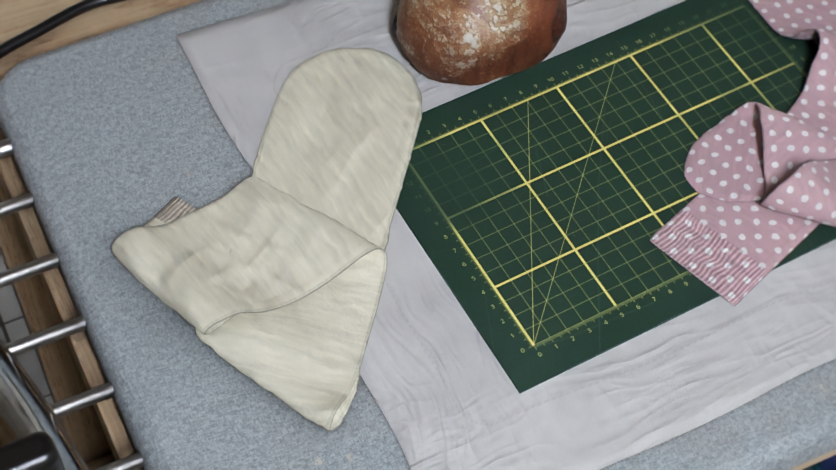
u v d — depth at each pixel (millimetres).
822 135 918
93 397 849
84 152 925
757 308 871
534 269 881
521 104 943
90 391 850
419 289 876
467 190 909
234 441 826
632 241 891
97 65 960
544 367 847
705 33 974
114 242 879
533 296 871
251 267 873
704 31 975
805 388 846
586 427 830
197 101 946
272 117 936
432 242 890
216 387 843
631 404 838
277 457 821
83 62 962
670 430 830
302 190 907
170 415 834
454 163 919
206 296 848
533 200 906
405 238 894
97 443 1671
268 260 876
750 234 892
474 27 916
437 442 825
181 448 823
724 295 870
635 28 976
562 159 921
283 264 875
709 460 822
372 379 845
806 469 1534
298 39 971
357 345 851
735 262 882
